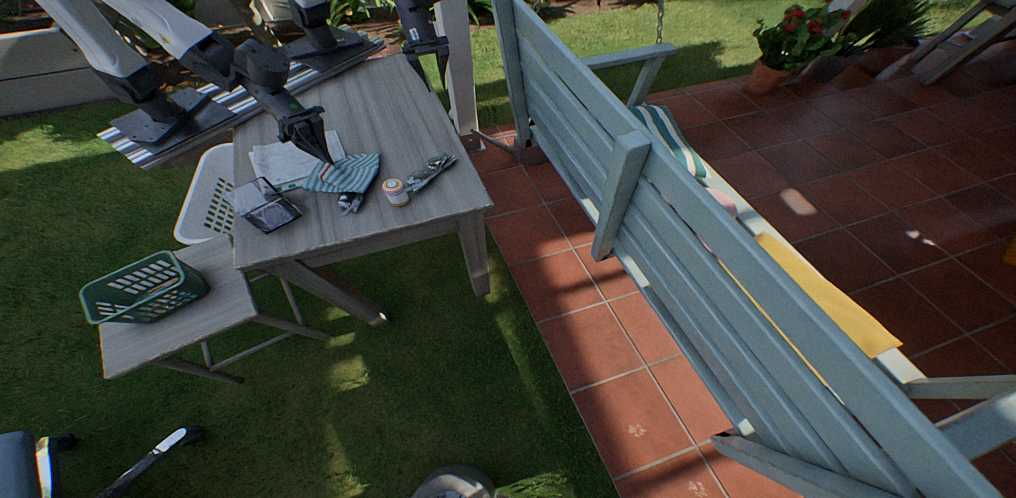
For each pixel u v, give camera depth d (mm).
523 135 1207
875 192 1658
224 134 1850
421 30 611
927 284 1395
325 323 1293
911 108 2007
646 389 1175
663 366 1216
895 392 330
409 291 1365
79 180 1667
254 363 1213
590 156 780
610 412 1136
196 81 2100
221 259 945
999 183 1694
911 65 2247
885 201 1628
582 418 1128
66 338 1256
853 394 368
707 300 592
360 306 1041
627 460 1064
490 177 1694
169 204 1592
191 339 826
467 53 1296
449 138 806
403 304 1335
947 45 2108
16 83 1800
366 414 1129
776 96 2060
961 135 1883
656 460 1065
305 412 1131
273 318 989
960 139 1868
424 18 605
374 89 906
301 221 675
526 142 1247
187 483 1027
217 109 803
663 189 540
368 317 1157
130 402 1137
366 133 814
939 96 2070
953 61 1990
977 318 1319
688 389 1176
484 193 717
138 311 787
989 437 519
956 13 2635
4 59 1700
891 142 1849
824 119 1948
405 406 1142
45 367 1201
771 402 532
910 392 771
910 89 2106
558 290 1371
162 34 524
